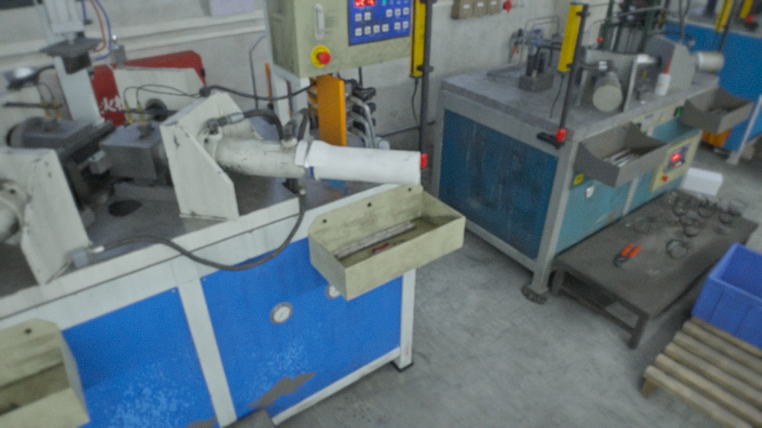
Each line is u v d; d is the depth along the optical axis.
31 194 1.049
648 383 2.042
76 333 1.218
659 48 2.694
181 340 1.423
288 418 1.992
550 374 2.181
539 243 2.540
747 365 2.080
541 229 2.499
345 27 1.513
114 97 2.453
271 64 1.656
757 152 3.863
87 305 1.195
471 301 2.588
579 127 2.188
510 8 3.938
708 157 4.081
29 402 1.119
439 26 3.715
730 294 2.126
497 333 2.394
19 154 1.079
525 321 2.463
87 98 1.693
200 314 1.413
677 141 2.896
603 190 2.584
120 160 1.358
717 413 1.849
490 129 2.574
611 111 2.364
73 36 1.273
